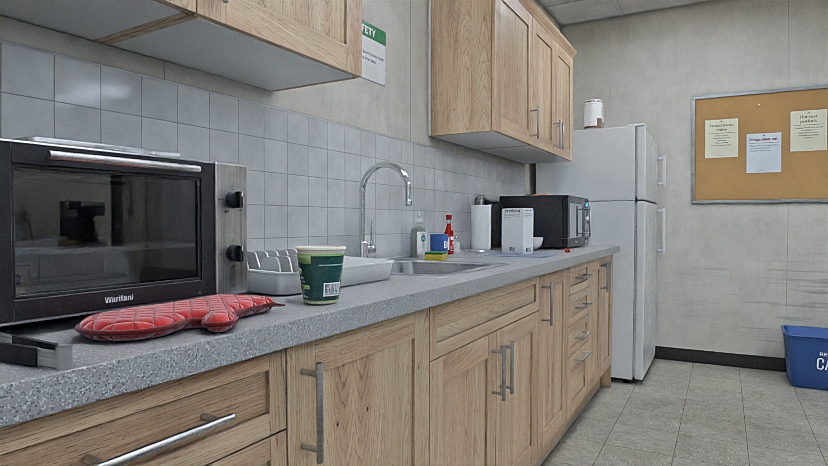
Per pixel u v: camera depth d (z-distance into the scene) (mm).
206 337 713
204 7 1044
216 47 1234
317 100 1846
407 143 2360
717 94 3939
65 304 745
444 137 2578
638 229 3484
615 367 3572
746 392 3338
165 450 699
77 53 1151
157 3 978
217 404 772
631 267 3510
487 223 2749
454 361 1437
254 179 1596
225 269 993
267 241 1646
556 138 3232
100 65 1189
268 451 850
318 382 892
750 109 3843
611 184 3561
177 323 721
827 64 3613
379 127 2178
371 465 1116
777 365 3800
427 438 1311
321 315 897
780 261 3782
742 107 3868
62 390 541
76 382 553
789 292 3758
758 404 3112
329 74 1471
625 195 3519
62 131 1123
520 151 3085
